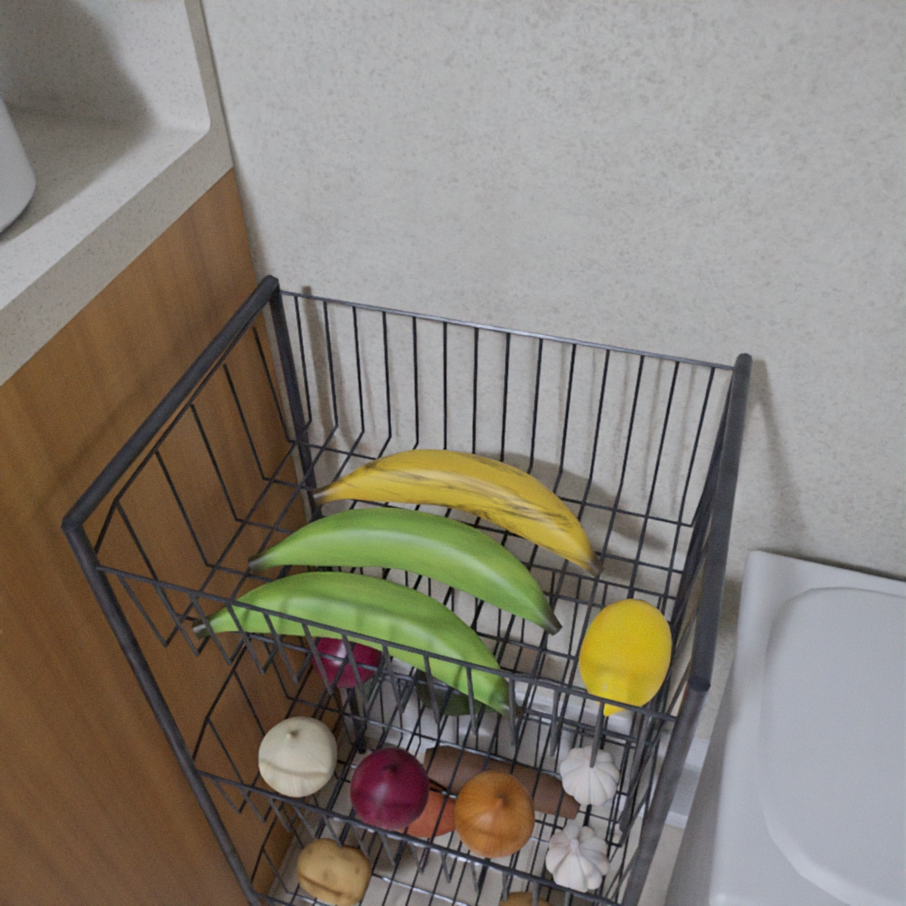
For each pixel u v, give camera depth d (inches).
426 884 45.58
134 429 26.13
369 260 29.42
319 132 26.76
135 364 25.54
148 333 25.85
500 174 25.85
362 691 23.41
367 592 24.28
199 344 28.63
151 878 32.78
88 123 27.37
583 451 32.25
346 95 25.67
